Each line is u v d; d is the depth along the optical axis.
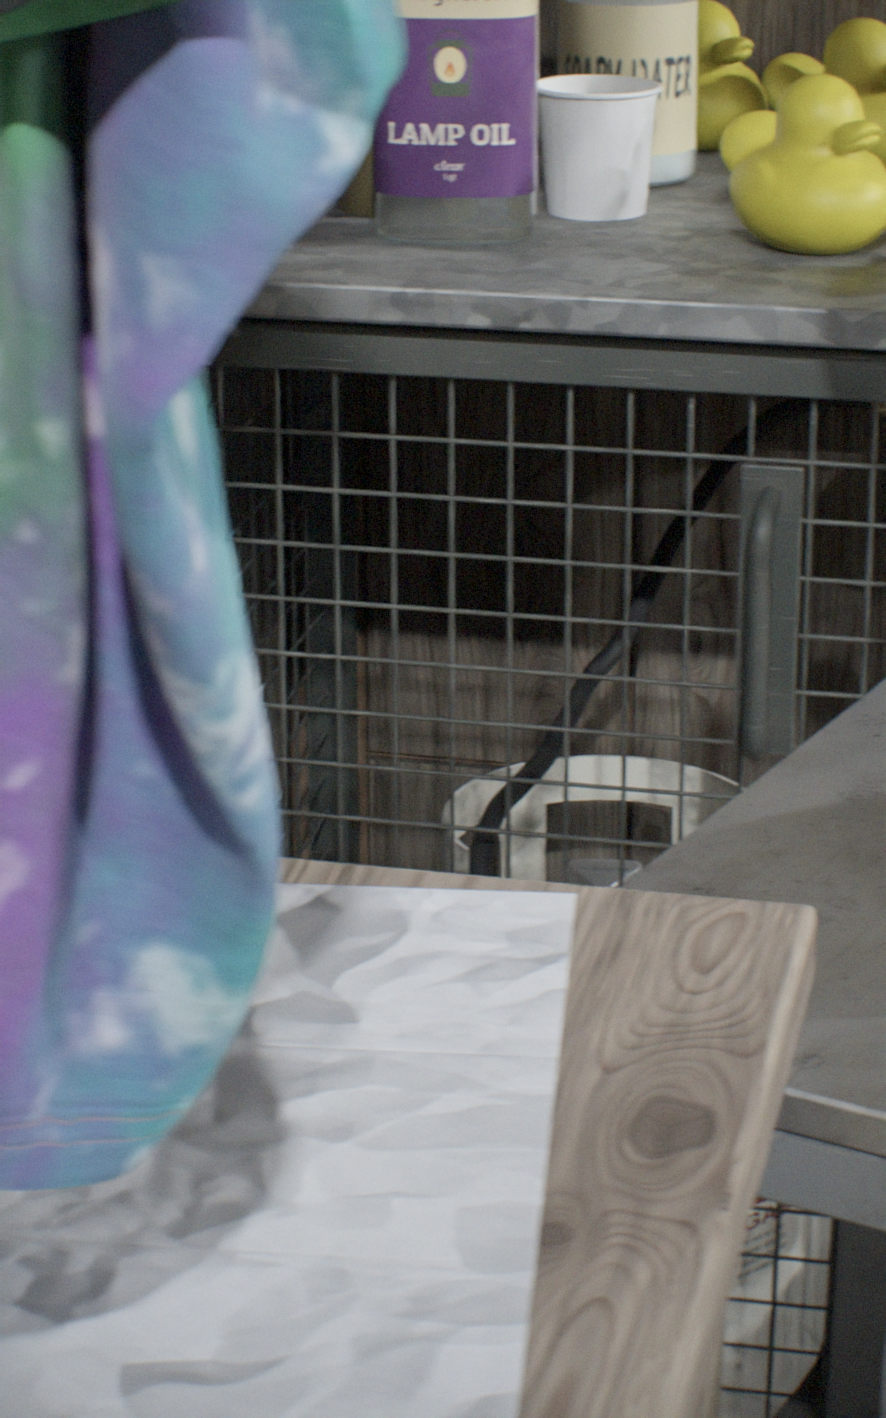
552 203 1.568
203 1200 0.704
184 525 0.473
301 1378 0.630
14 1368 0.633
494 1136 0.734
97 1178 0.556
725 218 1.564
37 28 0.436
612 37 1.612
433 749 2.058
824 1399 1.574
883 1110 0.915
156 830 0.546
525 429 1.971
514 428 1.973
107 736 0.541
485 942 0.843
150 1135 0.559
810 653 1.969
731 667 1.985
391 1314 0.655
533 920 0.857
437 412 1.983
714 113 1.724
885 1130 0.914
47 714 0.488
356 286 1.417
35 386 0.467
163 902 0.549
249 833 0.520
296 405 2.002
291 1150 0.728
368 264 1.459
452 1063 0.772
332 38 0.459
